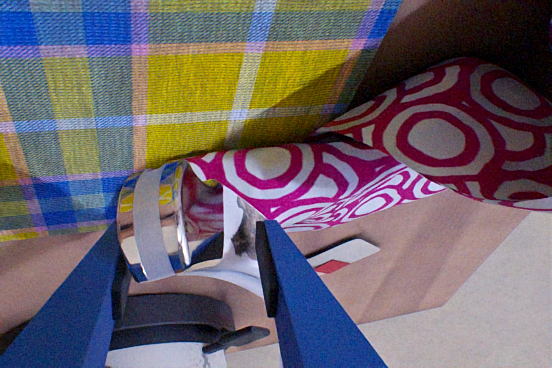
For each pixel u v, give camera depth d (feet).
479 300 2.180
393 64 0.753
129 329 1.291
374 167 0.759
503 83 0.723
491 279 2.217
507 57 0.797
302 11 0.615
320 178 0.754
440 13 0.686
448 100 0.692
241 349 2.027
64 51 0.592
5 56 0.582
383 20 0.656
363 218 1.200
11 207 0.835
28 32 0.561
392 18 0.656
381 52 0.725
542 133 0.672
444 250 1.519
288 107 0.764
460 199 1.224
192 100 0.707
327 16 0.630
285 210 0.772
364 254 1.359
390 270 1.575
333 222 1.101
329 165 0.752
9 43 0.568
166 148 0.787
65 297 0.353
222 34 0.618
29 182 0.788
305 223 1.052
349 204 1.023
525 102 0.709
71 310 0.340
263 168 0.753
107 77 0.639
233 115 0.753
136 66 0.633
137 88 0.665
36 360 0.294
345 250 1.302
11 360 0.294
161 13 0.575
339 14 0.631
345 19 0.640
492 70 0.736
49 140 0.716
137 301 1.289
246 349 2.045
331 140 0.854
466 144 0.646
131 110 0.698
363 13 0.638
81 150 0.749
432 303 2.040
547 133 0.674
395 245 1.398
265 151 0.774
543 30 0.762
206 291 1.393
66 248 1.018
